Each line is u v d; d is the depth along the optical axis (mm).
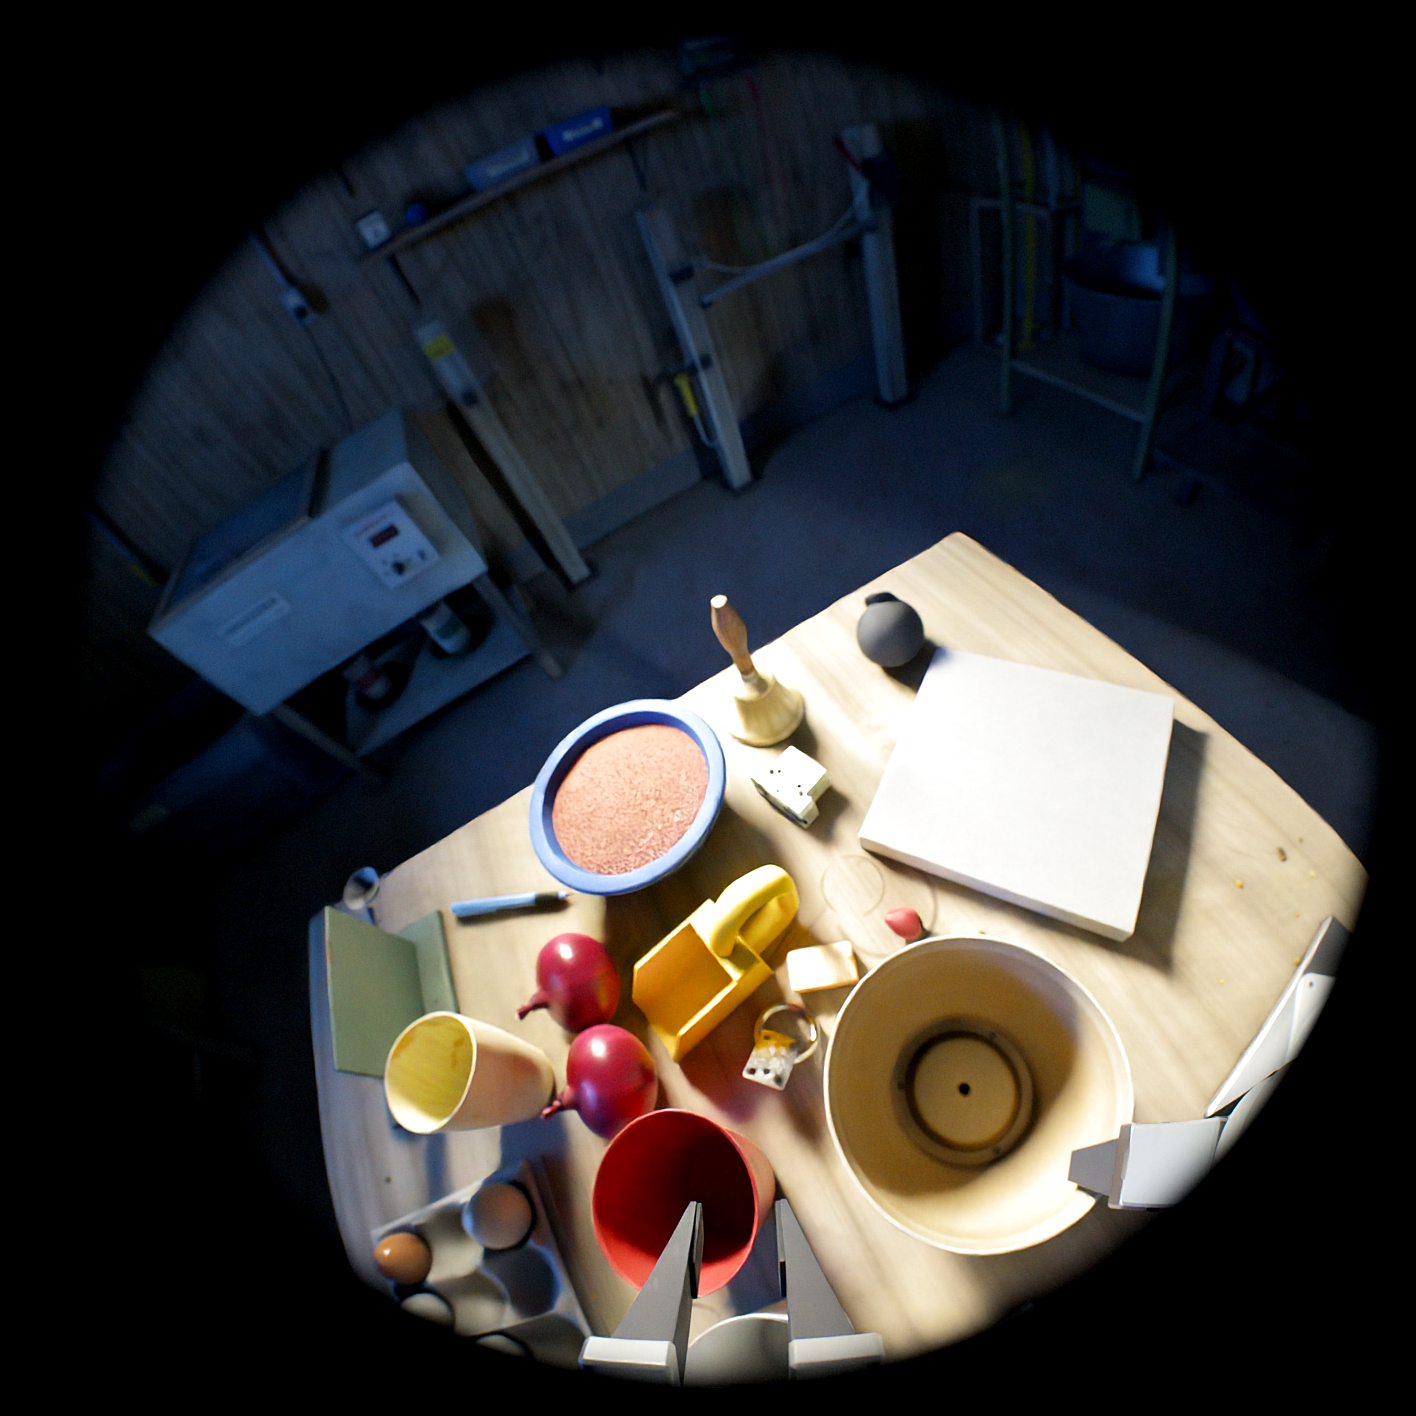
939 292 2293
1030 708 483
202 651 1375
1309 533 1076
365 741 1862
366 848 1807
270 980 1619
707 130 1591
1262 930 357
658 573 2151
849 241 2010
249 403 1560
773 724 564
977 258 2140
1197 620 1397
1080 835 414
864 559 1874
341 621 1508
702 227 1792
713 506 2291
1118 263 1703
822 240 1759
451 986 514
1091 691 475
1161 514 1621
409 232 1322
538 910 544
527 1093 407
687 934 451
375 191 1354
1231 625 1358
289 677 1537
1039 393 2118
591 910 528
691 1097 415
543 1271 364
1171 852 408
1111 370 1723
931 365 2442
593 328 1874
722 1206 365
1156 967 370
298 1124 1327
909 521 1914
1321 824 377
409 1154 442
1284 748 1153
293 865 1866
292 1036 1486
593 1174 401
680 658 1867
